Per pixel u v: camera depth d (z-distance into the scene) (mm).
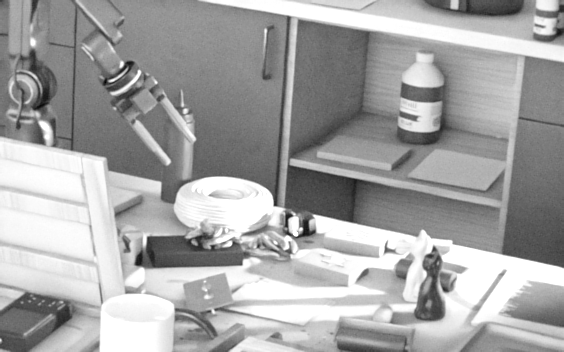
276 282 2694
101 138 4393
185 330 2492
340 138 4338
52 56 4388
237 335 2421
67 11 4331
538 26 3799
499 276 2783
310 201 4411
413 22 3908
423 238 2626
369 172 4145
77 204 2399
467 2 3981
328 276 2708
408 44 4542
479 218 4593
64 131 4436
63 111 4420
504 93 4465
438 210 4638
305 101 4239
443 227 4646
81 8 2777
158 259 2710
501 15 4036
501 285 2724
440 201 4629
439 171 4163
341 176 4597
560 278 2770
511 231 3980
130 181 3117
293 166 4248
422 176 4117
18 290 2558
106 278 2457
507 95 4463
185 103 4258
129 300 2363
